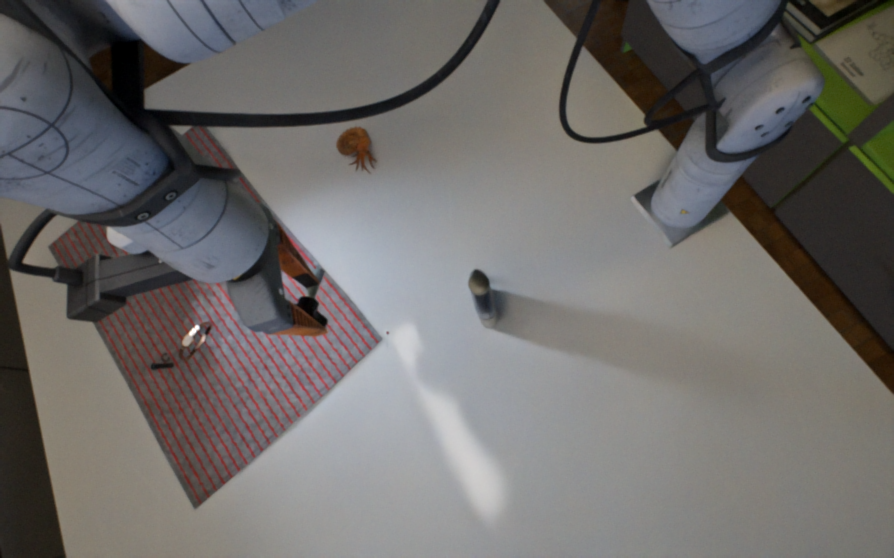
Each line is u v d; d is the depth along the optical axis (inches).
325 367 31.96
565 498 27.42
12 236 40.06
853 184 44.67
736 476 26.39
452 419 29.77
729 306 29.16
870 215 44.60
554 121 35.06
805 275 56.70
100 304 13.95
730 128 20.62
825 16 44.82
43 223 13.37
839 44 45.27
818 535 24.99
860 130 42.33
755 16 13.97
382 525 28.55
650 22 59.94
